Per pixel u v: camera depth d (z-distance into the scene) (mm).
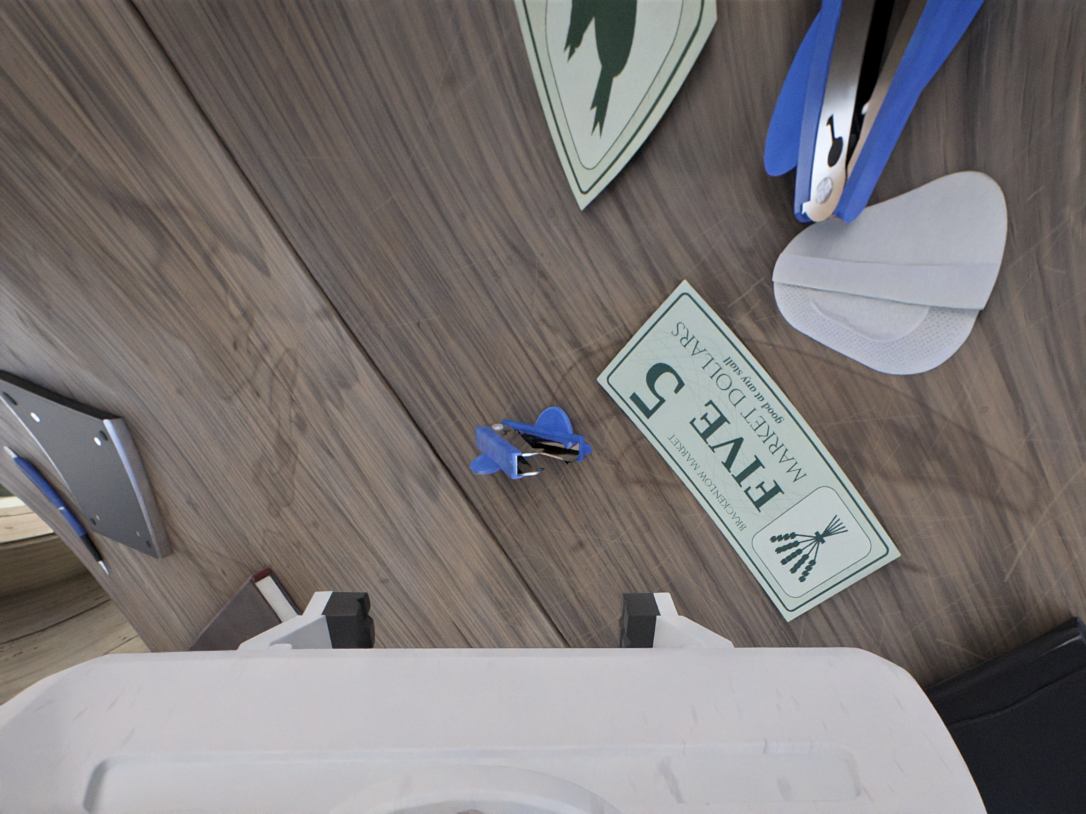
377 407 402
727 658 151
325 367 403
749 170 240
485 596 449
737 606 356
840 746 129
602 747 125
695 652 154
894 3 210
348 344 384
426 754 123
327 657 144
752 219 247
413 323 354
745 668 149
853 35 208
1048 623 277
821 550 313
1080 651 258
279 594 571
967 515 271
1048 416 235
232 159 358
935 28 199
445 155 293
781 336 268
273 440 470
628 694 139
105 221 432
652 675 145
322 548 513
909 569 298
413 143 298
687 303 276
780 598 337
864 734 132
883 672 150
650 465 335
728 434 305
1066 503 248
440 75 280
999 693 287
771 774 125
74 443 592
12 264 506
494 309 326
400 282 342
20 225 477
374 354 380
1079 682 264
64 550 1671
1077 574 259
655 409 315
